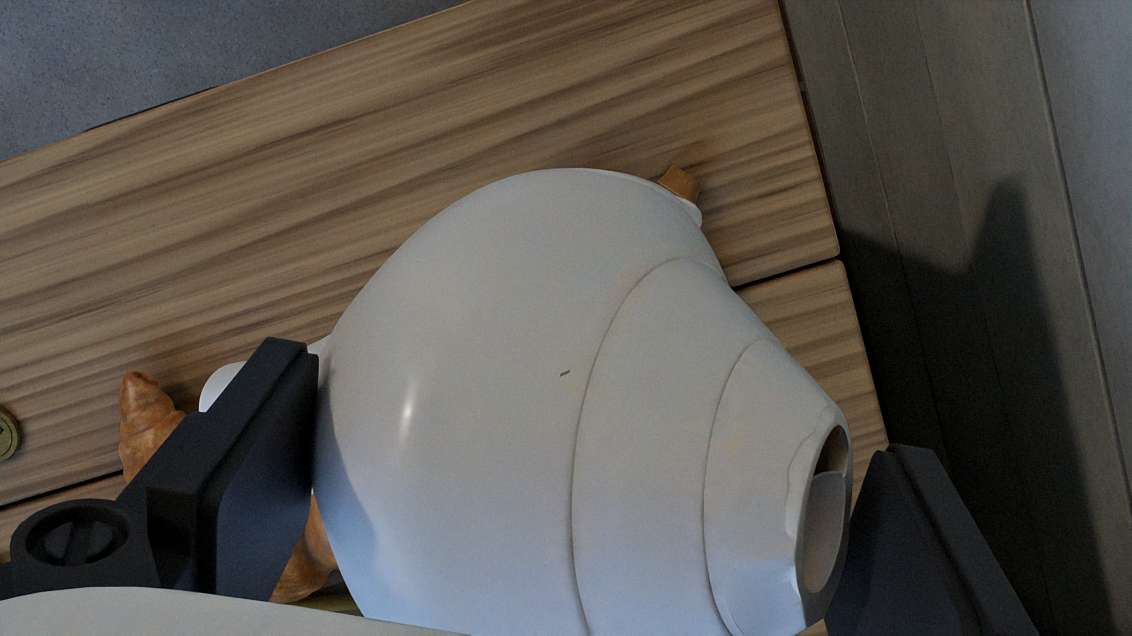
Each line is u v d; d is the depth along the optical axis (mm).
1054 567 701
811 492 130
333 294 384
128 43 1248
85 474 404
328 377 130
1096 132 471
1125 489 553
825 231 370
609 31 359
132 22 1242
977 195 640
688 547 112
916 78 690
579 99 364
